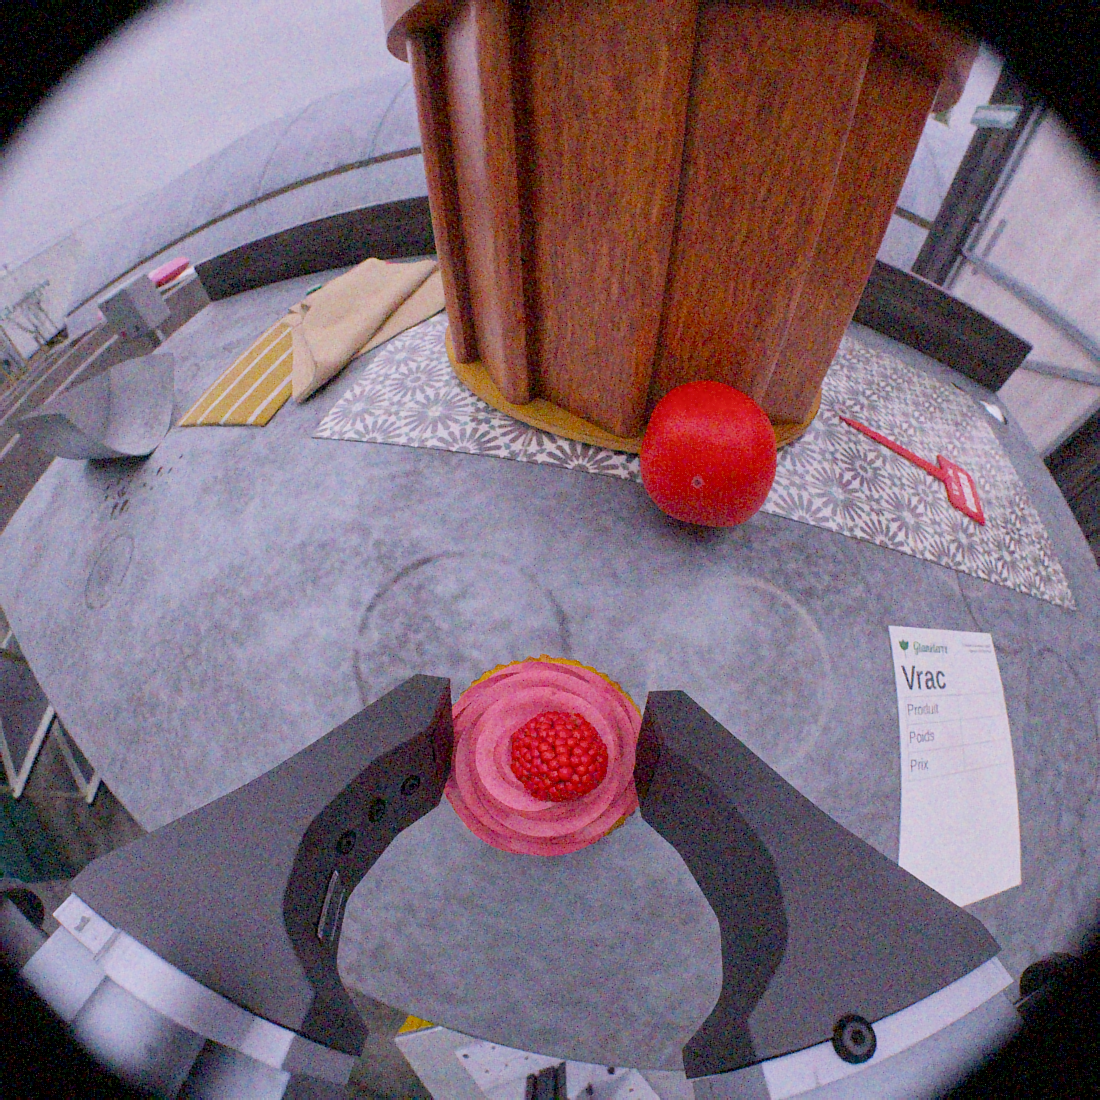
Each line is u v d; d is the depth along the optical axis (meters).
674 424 0.134
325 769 0.055
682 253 0.116
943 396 0.258
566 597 0.165
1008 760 0.097
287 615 0.163
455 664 0.152
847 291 0.122
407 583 0.170
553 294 0.151
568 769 0.063
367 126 2.429
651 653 0.151
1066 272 0.397
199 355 0.349
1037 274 0.512
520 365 0.187
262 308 0.396
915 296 0.261
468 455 0.207
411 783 0.069
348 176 2.659
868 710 0.129
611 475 0.196
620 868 0.109
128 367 0.261
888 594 0.156
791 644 0.149
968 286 0.874
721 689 0.142
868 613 0.152
